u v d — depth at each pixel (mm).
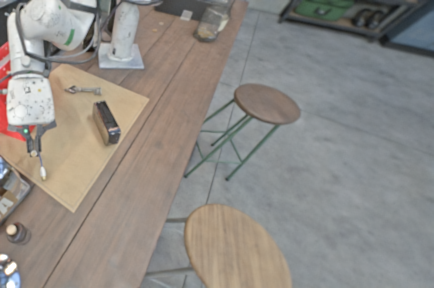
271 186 1507
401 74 2333
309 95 2127
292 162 1631
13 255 422
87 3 417
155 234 444
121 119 656
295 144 1740
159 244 1276
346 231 1311
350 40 2825
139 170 541
